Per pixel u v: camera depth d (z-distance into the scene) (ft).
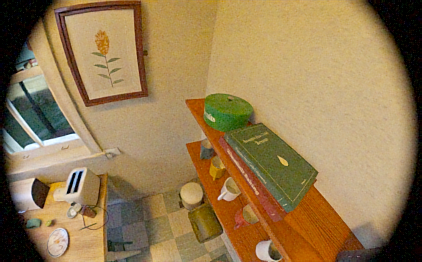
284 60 0.820
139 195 4.041
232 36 1.299
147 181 3.690
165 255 2.784
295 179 0.635
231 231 1.211
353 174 0.489
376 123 0.347
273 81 0.991
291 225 0.533
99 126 1.802
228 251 3.144
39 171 1.376
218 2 1.287
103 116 1.738
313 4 0.424
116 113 1.844
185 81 2.095
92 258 1.052
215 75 1.951
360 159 0.448
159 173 3.677
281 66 0.866
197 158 2.073
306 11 0.490
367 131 0.400
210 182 1.740
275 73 0.944
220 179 1.804
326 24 0.426
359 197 0.438
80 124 1.516
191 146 2.281
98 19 0.812
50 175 1.644
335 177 0.609
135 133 2.325
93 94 1.393
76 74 1.066
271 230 0.517
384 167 0.312
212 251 3.111
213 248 3.197
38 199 1.161
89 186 1.757
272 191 0.604
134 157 2.743
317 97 0.667
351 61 0.393
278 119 1.046
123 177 3.024
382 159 0.324
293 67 0.770
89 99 1.395
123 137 2.234
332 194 0.625
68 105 1.224
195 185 3.920
